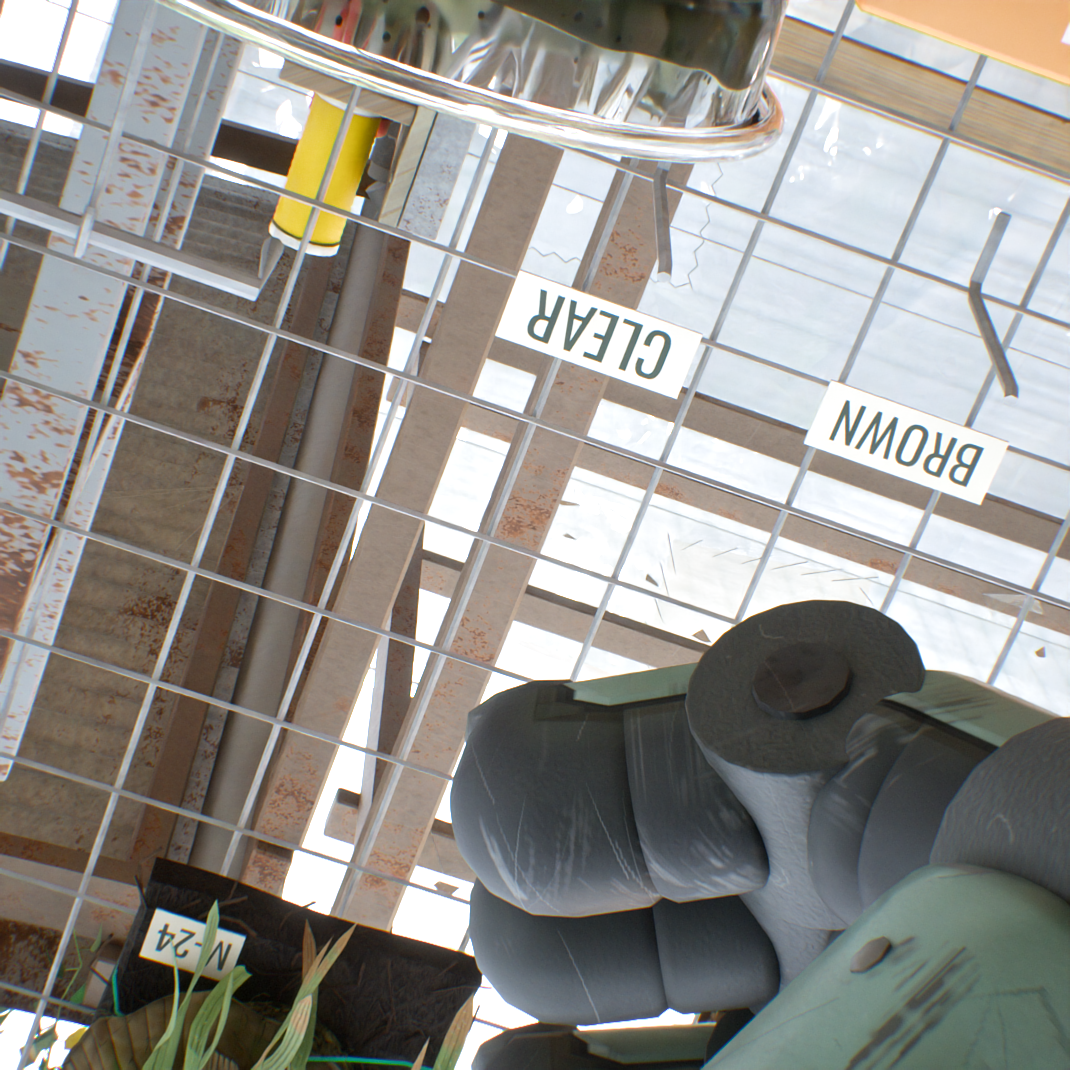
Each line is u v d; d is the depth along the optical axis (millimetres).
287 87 5284
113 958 2558
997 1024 106
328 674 2468
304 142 2472
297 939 1007
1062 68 621
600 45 255
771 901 157
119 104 849
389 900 2217
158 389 4132
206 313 4544
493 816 155
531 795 154
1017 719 147
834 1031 109
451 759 2164
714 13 263
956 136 903
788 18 5127
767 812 151
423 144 2428
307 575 3454
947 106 5190
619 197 915
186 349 4340
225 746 3032
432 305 931
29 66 5115
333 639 2454
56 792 2943
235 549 3502
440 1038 1022
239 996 1016
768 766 148
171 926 1000
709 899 167
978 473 949
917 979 109
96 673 3223
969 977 107
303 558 3502
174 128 989
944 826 122
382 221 2457
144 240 866
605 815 153
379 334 4006
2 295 1388
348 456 3515
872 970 111
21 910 2564
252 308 4625
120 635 3353
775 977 169
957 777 144
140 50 834
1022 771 119
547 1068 178
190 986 967
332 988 1013
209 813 2882
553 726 156
